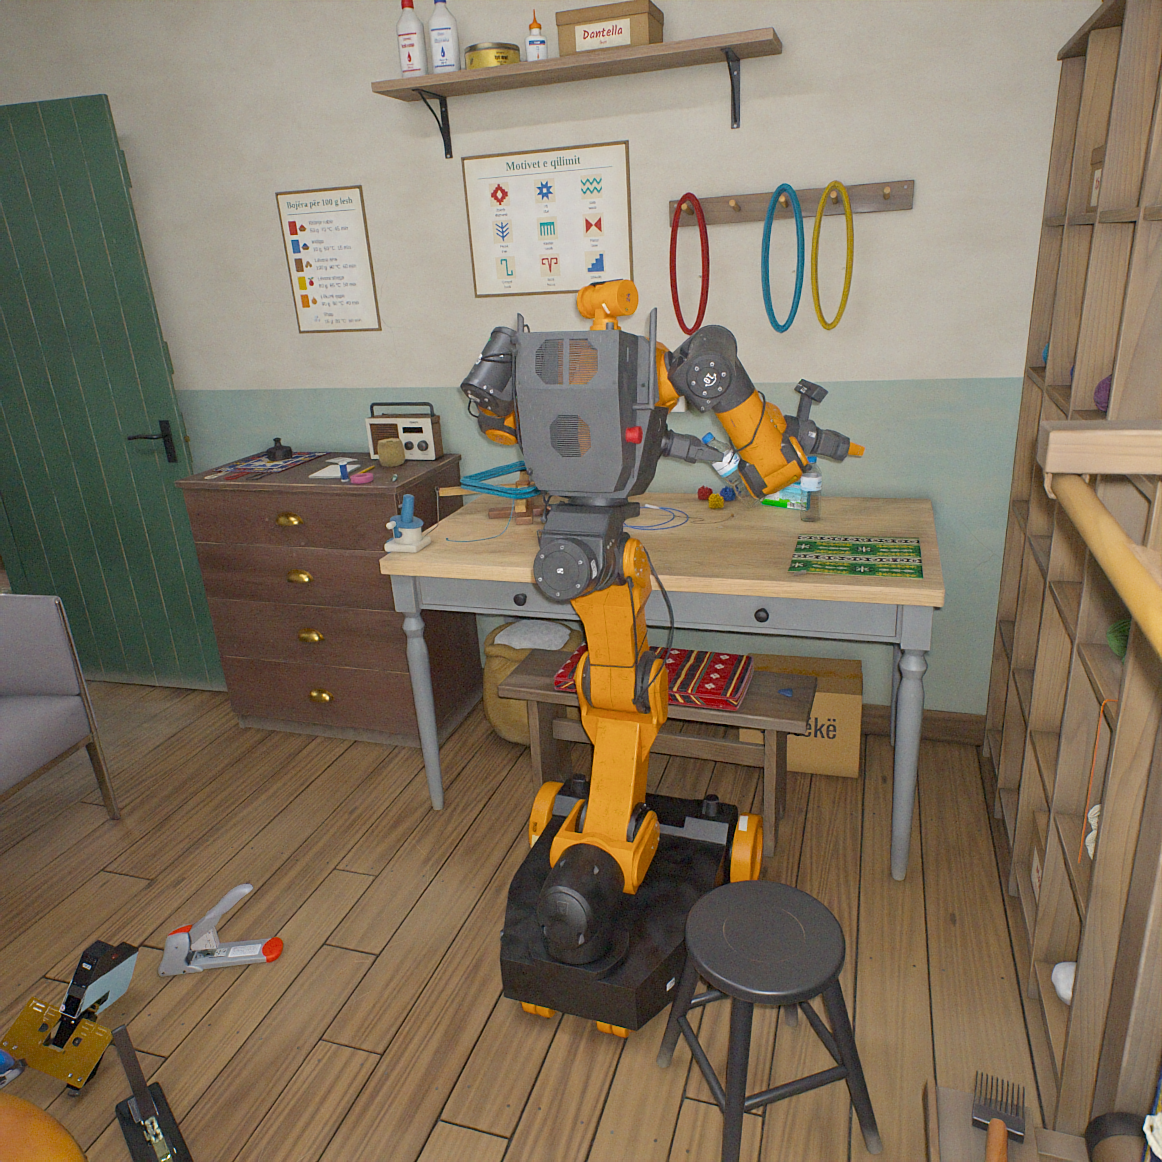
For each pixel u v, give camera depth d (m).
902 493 2.591
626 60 2.256
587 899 1.734
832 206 2.375
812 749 2.660
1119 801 1.342
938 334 2.417
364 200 2.786
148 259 3.102
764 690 2.324
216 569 2.926
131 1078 1.644
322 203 2.829
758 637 2.887
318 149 2.775
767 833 2.320
